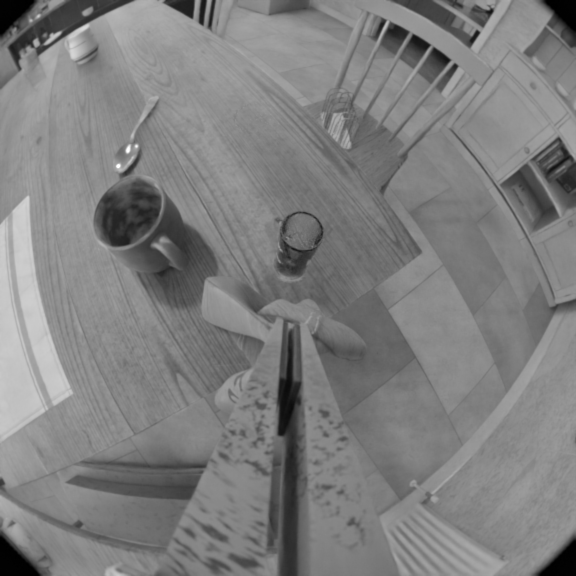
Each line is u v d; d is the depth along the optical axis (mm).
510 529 363
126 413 256
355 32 530
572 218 857
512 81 749
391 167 742
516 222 1275
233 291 218
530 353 1154
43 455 215
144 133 340
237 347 289
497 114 992
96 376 261
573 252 937
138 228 300
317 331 113
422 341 1100
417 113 1447
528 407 860
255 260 312
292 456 54
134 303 286
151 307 288
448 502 730
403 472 957
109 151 328
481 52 996
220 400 251
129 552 272
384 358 1067
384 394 1033
